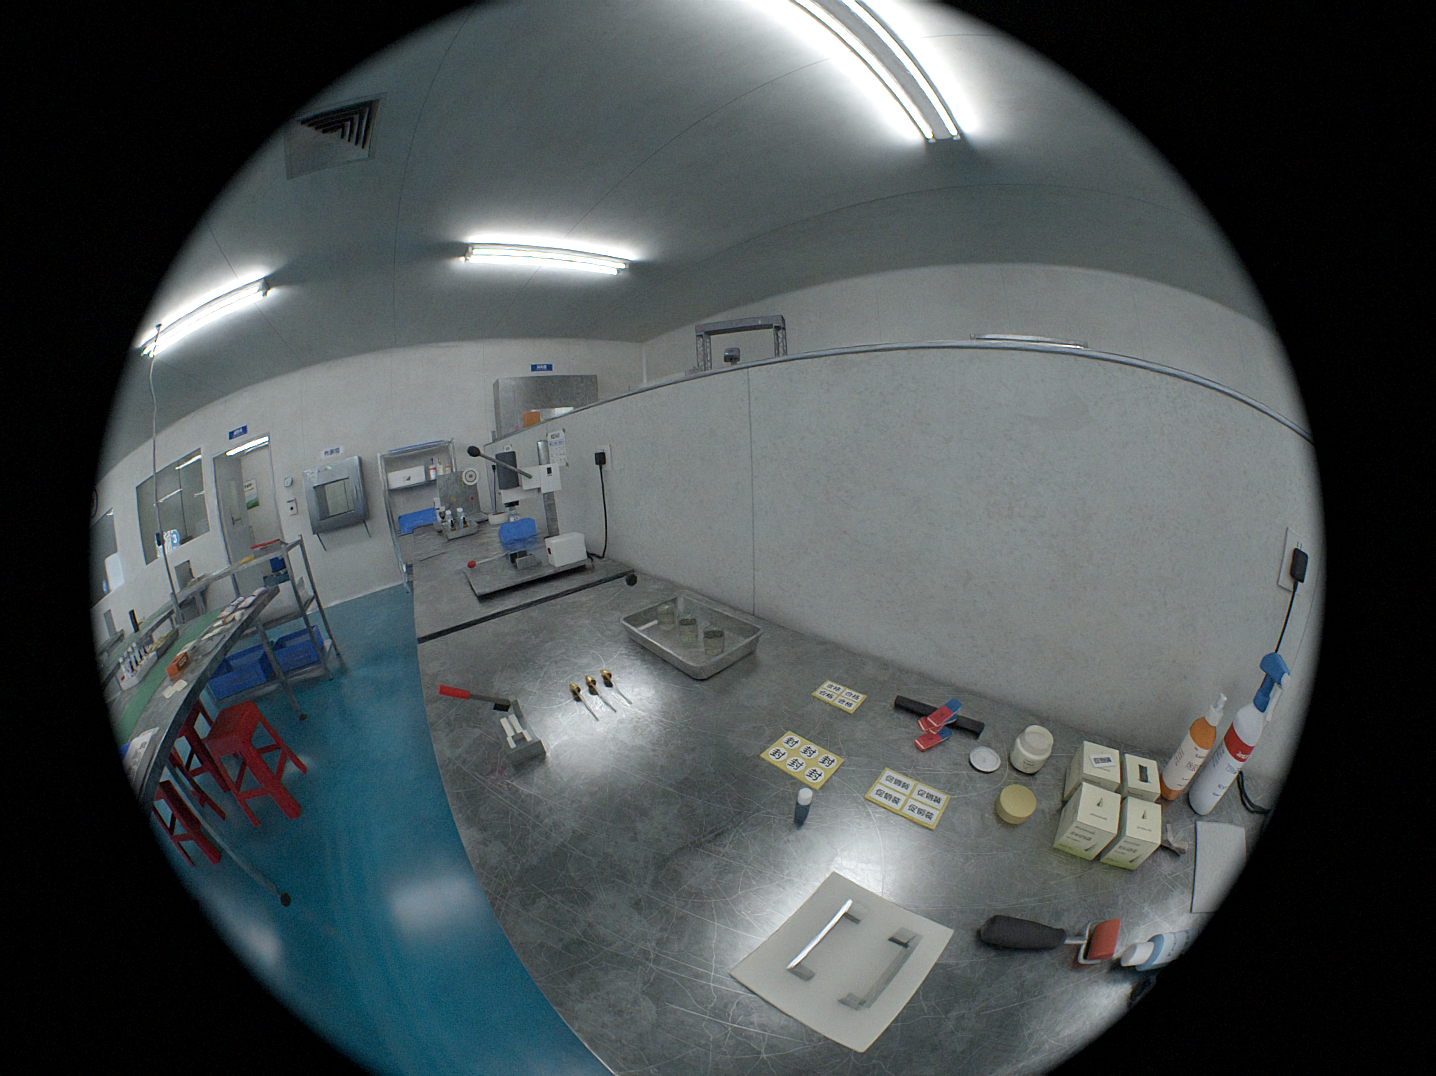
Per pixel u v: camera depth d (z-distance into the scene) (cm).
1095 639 33.5
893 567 57.6
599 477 122.7
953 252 171.6
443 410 337.8
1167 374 16.4
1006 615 44.4
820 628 72.2
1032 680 42.1
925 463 49.0
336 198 45.3
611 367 470.4
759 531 77.5
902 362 46.3
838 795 35.7
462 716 48.9
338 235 72.0
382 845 73.2
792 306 313.3
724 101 66.3
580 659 66.3
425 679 57.4
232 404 136.8
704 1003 14.7
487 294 232.2
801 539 70.2
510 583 100.3
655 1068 8.1
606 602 90.7
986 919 16.3
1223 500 13.3
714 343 400.1
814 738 45.1
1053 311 149.4
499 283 218.8
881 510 56.7
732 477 78.9
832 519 64.1
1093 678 33.9
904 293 232.7
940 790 33.1
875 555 59.6
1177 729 20.2
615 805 36.1
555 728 48.4
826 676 58.0
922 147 74.3
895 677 55.4
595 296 292.9
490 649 69.2
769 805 35.6
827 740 44.4
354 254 97.2
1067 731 34.4
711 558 91.0
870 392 51.9
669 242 204.4
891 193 122.4
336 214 55.8
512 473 104.2
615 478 114.9
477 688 56.4
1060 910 12.7
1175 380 15.7
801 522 69.2
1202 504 16.8
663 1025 12.5
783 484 69.8
